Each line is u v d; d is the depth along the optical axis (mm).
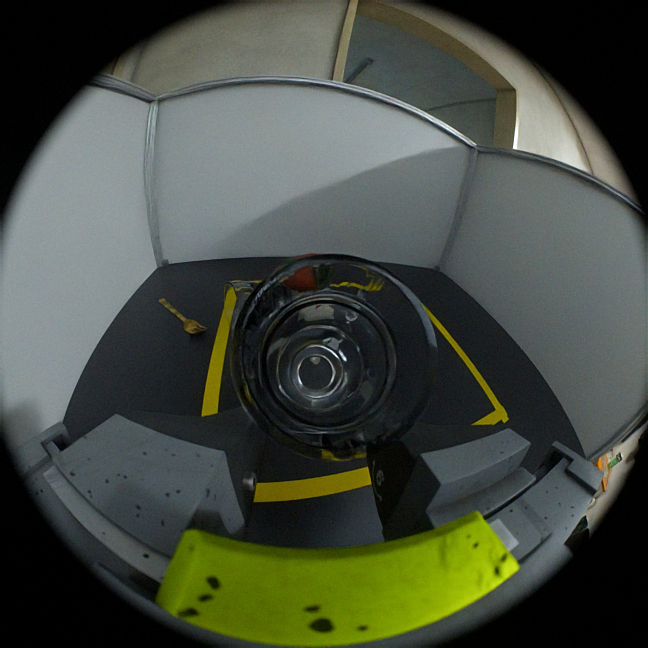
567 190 147
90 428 124
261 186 442
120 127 114
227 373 258
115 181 195
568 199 157
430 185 502
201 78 181
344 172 456
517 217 349
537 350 343
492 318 500
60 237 99
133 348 251
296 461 185
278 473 171
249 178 419
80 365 174
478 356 351
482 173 414
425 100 1114
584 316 190
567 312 244
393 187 501
